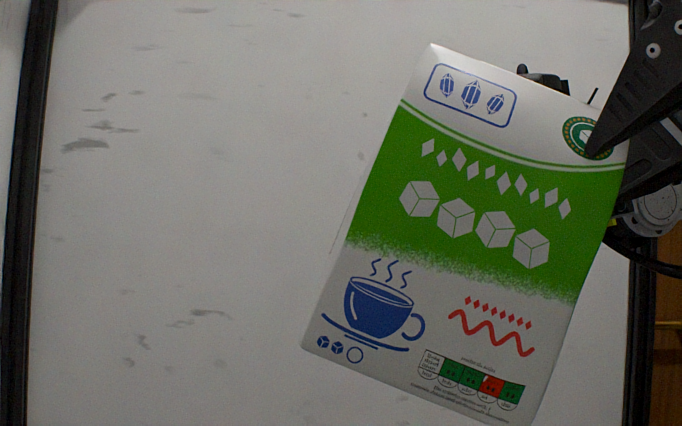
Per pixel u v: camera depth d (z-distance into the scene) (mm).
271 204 1017
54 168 981
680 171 389
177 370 982
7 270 931
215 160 1008
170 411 977
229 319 996
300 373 1002
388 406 1011
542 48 1079
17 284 937
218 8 1025
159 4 1016
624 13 1104
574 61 1086
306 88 1032
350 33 1043
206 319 991
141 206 994
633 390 1025
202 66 1017
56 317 968
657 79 291
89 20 1001
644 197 573
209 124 1011
